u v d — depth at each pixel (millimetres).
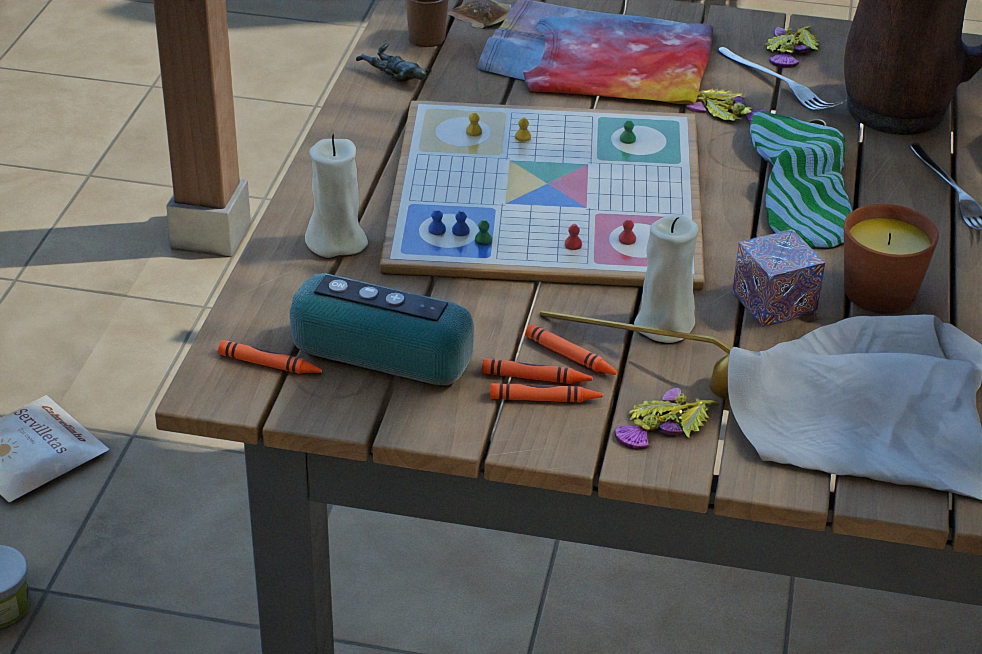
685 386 1658
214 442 2703
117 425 2730
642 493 1555
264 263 1799
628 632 2415
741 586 2487
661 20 2200
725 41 2179
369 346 1634
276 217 1864
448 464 1581
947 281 1796
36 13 3758
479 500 1641
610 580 2491
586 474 1561
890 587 1603
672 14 2231
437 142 1962
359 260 1806
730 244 1840
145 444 2697
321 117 2022
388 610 2439
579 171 1921
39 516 2571
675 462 1575
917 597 2476
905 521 1521
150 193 3232
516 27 2188
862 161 1972
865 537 1534
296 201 1888
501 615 2436
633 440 1589
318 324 1640
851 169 1957
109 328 2918
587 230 1833
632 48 2139
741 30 2202
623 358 1716
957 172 1956
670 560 2524
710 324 1733
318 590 1779
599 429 1608
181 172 3007
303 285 1663
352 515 2584
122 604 2439
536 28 2181
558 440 1595
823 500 1540
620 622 2429
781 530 1589
